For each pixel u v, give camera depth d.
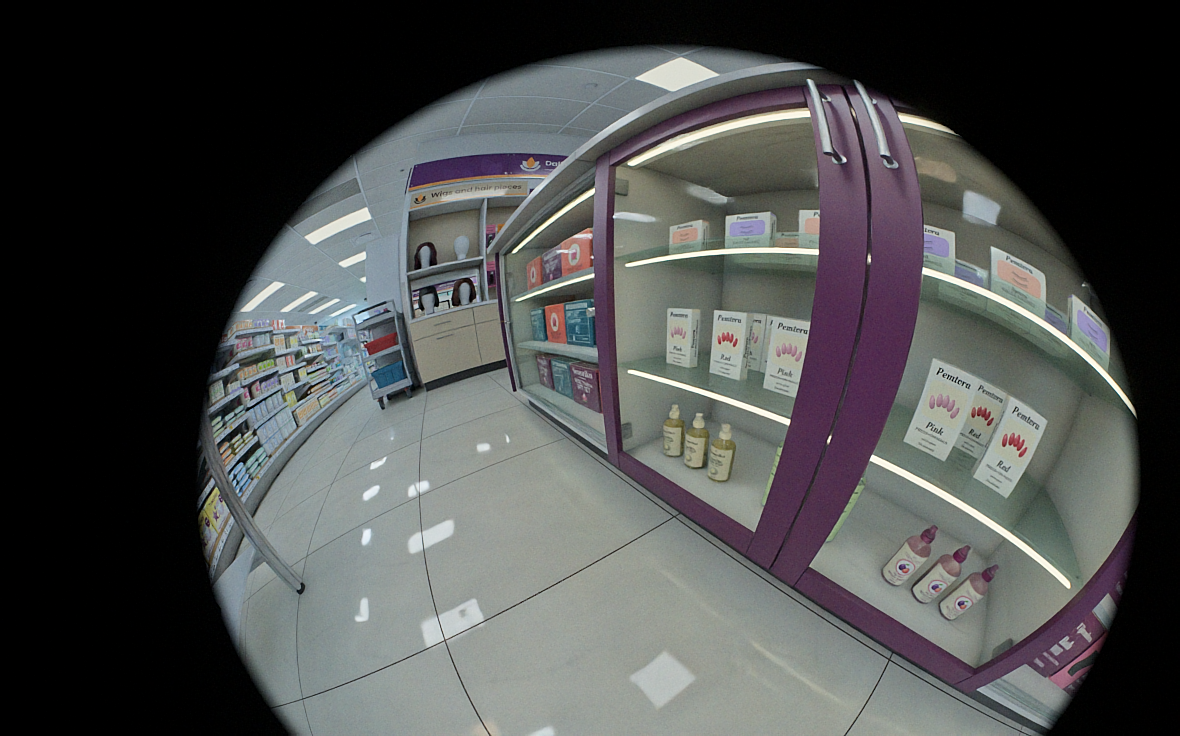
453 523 0.626
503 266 0.853
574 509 0.701
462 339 1.860
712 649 0.408
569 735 0.264
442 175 0.726
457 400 1.548
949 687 0.235
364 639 0.287
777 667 0.370
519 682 0.329
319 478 0.756
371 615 0.343
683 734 0.280
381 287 1.256
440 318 1.608
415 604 0.407
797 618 0.449
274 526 0.395
